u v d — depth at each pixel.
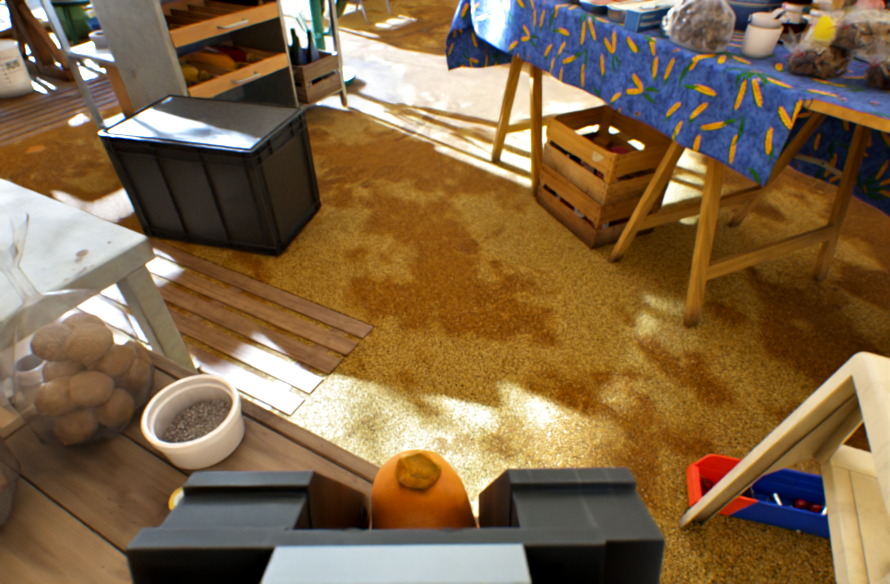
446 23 4.587
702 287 1.591
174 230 2.006
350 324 1.674
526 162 2.536
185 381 0.442
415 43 4.114
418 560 0.080
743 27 1.396
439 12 4.900
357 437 1.350
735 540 1.144
